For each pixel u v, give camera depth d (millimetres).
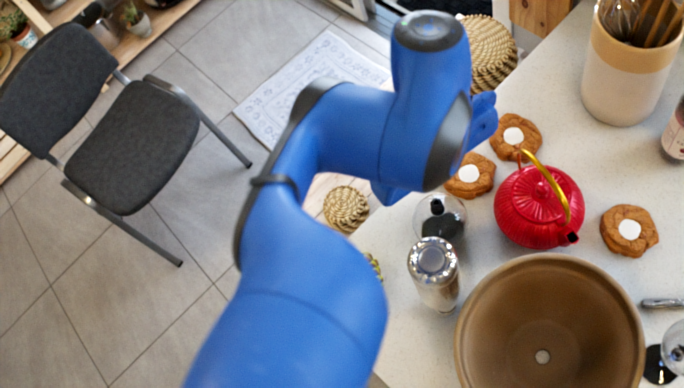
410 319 933
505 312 858
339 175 1262
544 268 824
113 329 2054
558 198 808
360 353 327
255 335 304
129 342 2011
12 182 2594
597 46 879
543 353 852
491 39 1204
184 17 2844
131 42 2775
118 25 2797
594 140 1006
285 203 418
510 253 945
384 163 512
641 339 708
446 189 1027
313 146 511
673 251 872
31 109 1759
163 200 2293
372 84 2310
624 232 892
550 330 858
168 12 2815
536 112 1064
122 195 1757
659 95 947
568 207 807
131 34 2808
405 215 1028
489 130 736
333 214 1149
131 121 1901
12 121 1704
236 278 2037
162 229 2223
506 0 1414
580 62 1095
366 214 1167
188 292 2056
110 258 2218
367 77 2334
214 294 2026
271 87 2433
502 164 1029
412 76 502
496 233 969
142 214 2285
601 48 869
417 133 497
